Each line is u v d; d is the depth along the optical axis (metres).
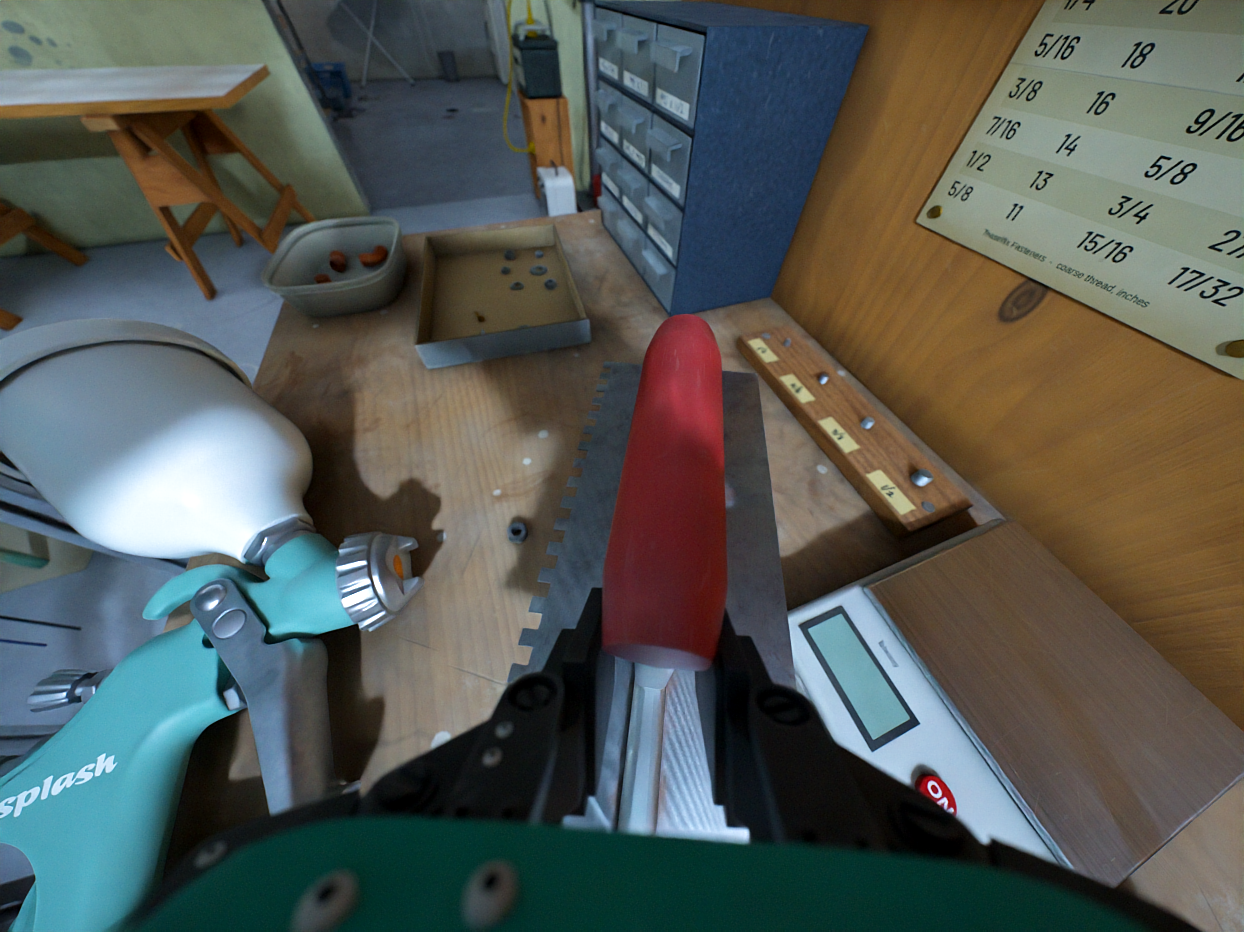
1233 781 0.181
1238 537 0.209
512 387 0.396
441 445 0.347
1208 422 0.208
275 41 1.815
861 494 0.320
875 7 0.308
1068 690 0.203
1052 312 0.256
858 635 0.224
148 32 1.678
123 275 1.949
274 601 0.210
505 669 0.238
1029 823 0.176
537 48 1.927
